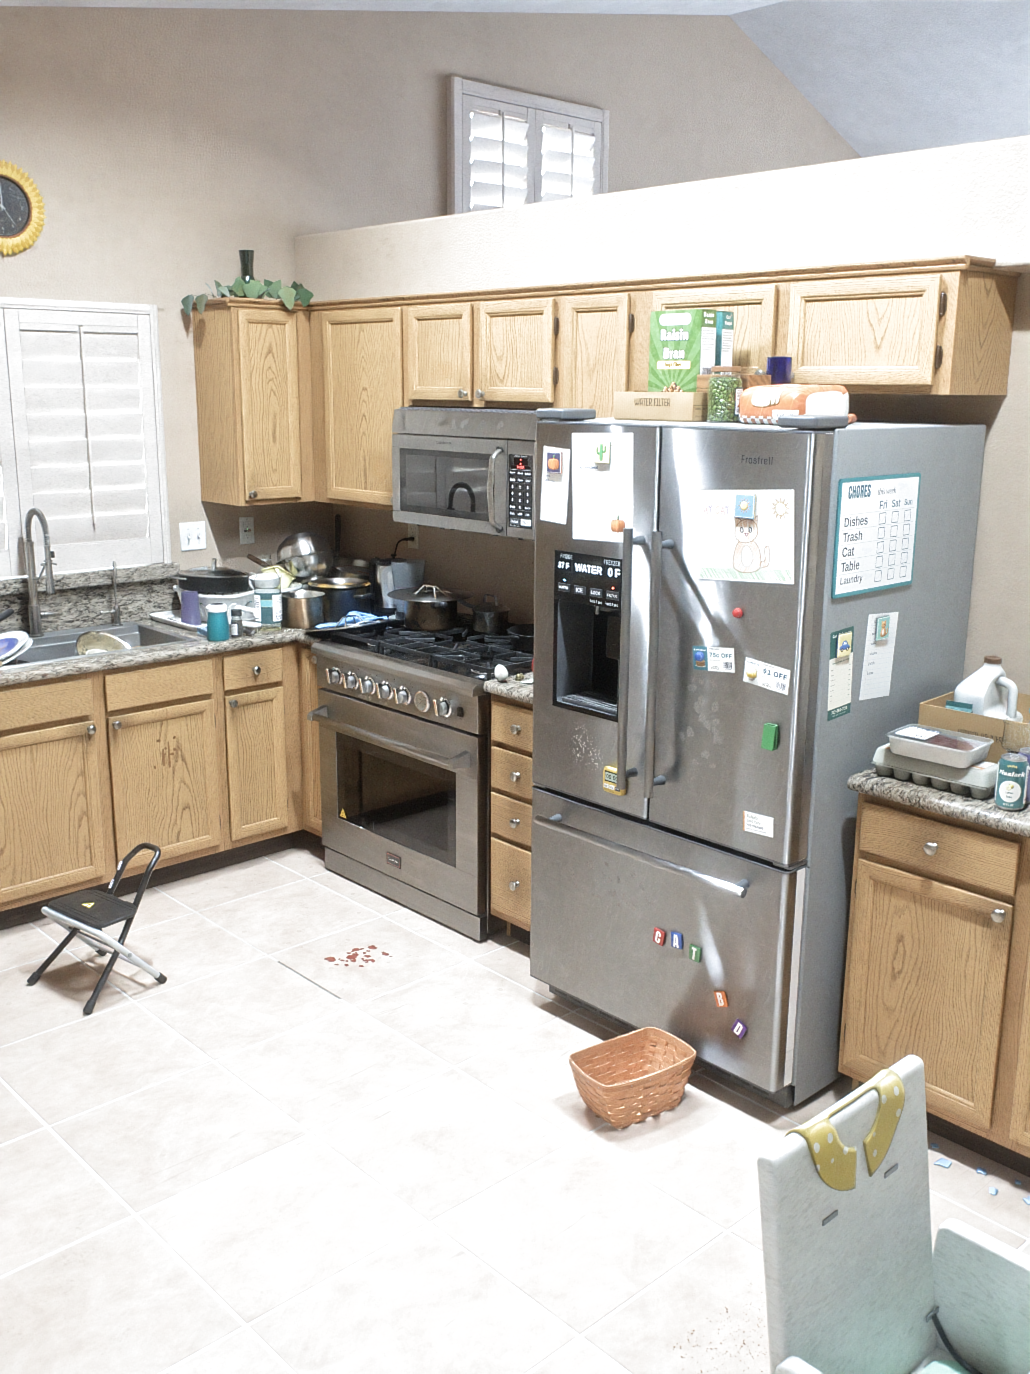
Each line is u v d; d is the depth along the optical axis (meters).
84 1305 2.596
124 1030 3.696
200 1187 2.979
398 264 4.800
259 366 4.908
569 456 3.380
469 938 4.326
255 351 4.885
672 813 3.307
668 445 3.128
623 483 3.254
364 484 4.917
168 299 4.940
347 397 4.911
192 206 4.940
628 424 3.214
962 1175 3.047
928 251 3.255
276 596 4.841
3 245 4.456
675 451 3.115
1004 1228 2.858
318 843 5.206
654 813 3.354
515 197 6.004
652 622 3.171
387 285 4.867
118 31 4.628
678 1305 2.609
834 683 3.053
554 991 3.883
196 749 4.665
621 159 6.476
